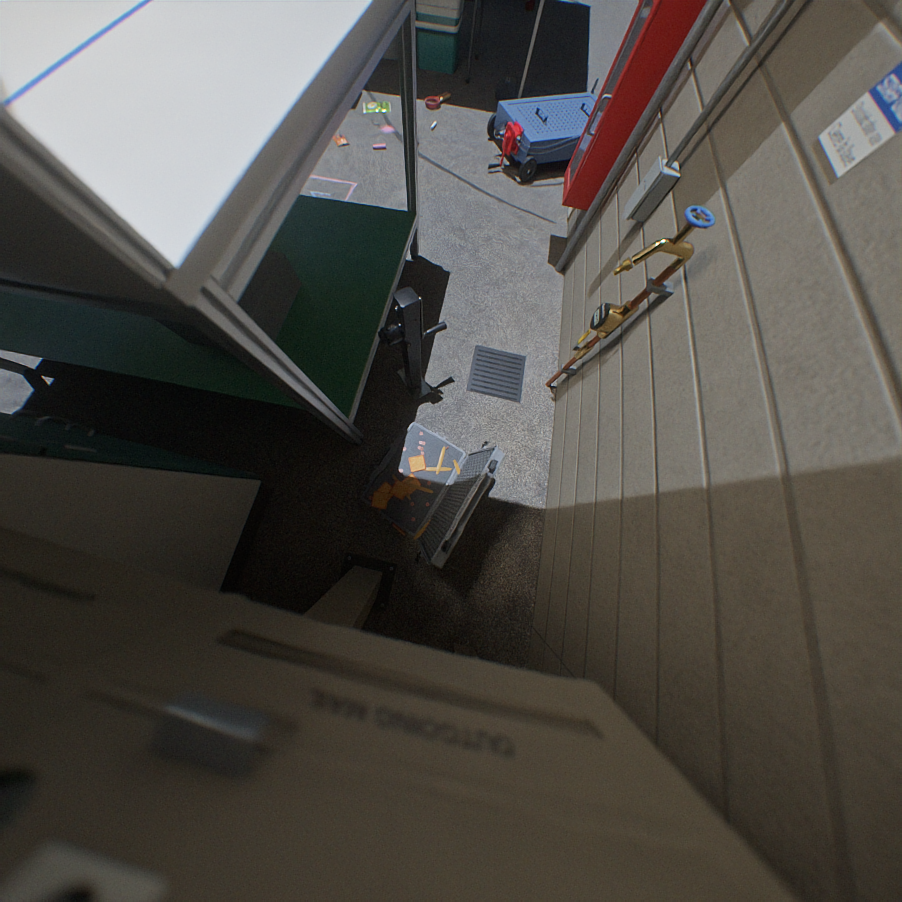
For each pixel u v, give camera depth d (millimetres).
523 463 1006
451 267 1281
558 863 81
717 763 308
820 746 237
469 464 862
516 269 1297
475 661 191
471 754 115
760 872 89
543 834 89
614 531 588
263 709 113
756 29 472
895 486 230
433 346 1141
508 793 101
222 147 276
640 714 421
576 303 1081
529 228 1392
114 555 454
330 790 89
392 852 75
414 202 1020
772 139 406
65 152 267
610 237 900
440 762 108
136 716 96
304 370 823
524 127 1378
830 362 292
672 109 688
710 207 505
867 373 262
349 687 139
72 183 153
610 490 633
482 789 101
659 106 756
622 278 774
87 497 398
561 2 2423
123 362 807
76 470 378
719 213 482
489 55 1996
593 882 78
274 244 976
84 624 132
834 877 210
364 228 1018
